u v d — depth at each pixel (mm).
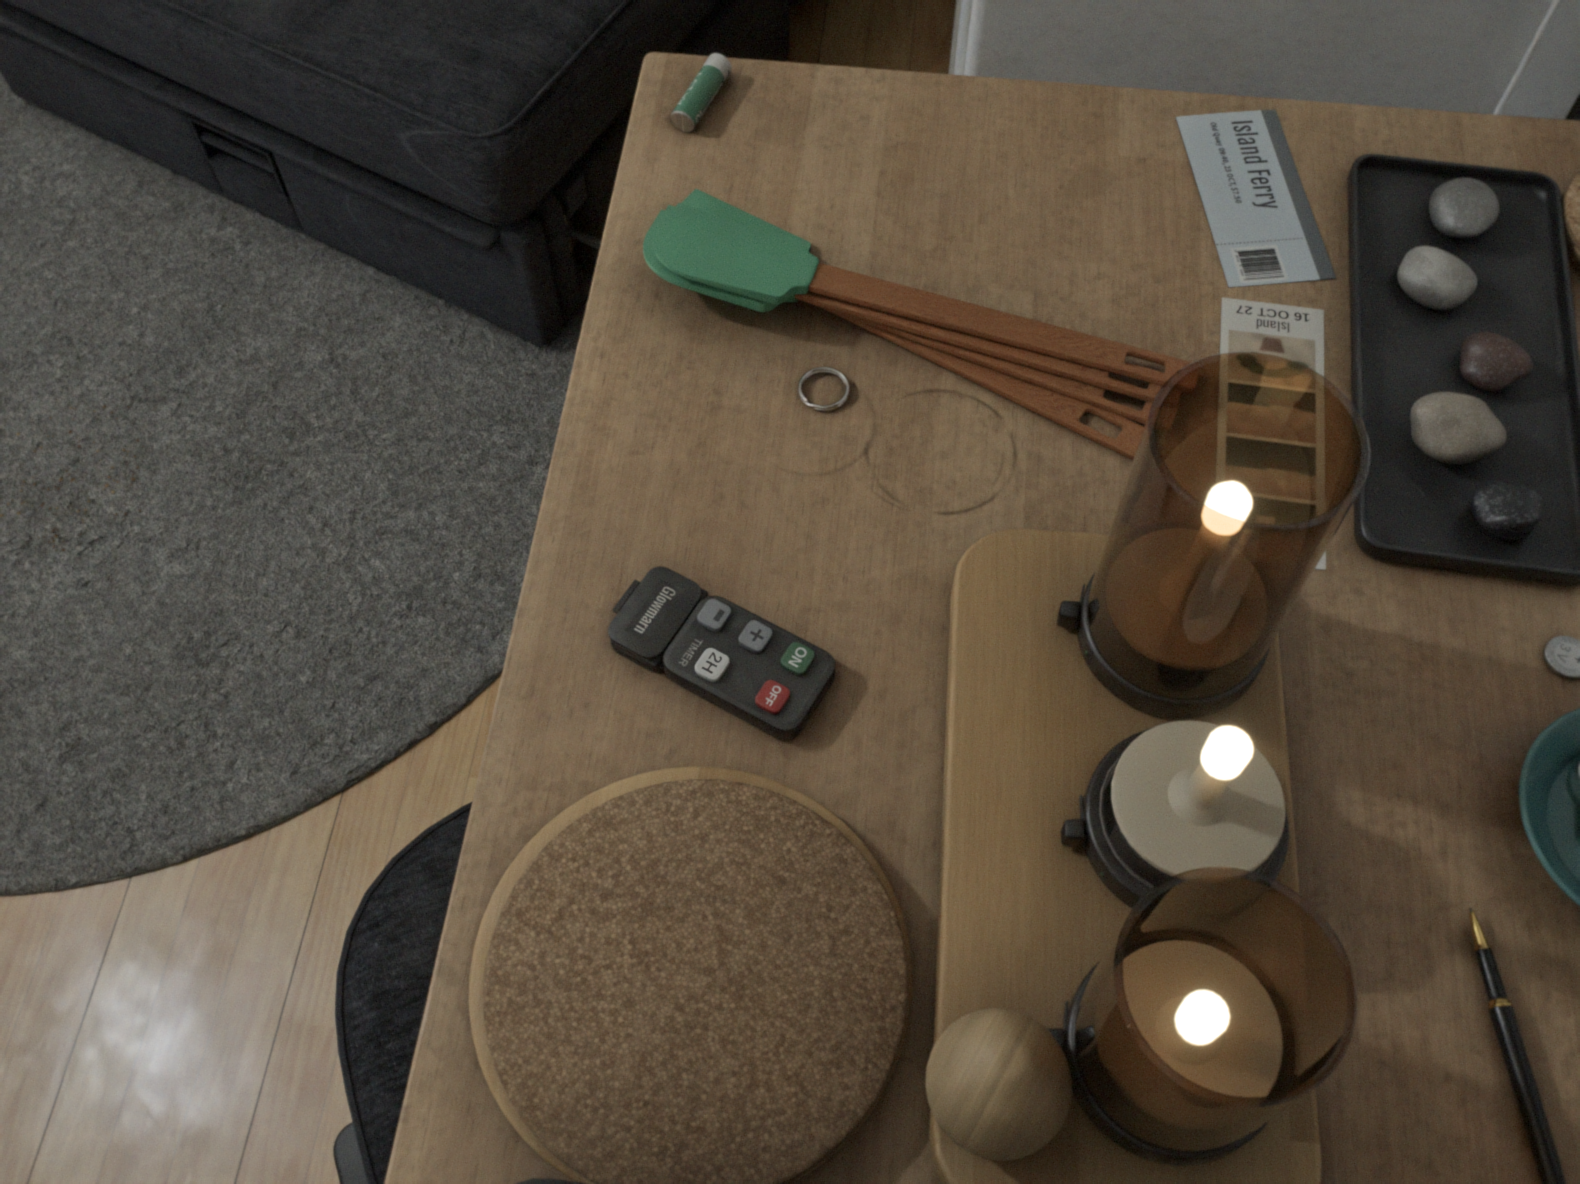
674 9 1753
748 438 724
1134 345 750
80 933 1532
